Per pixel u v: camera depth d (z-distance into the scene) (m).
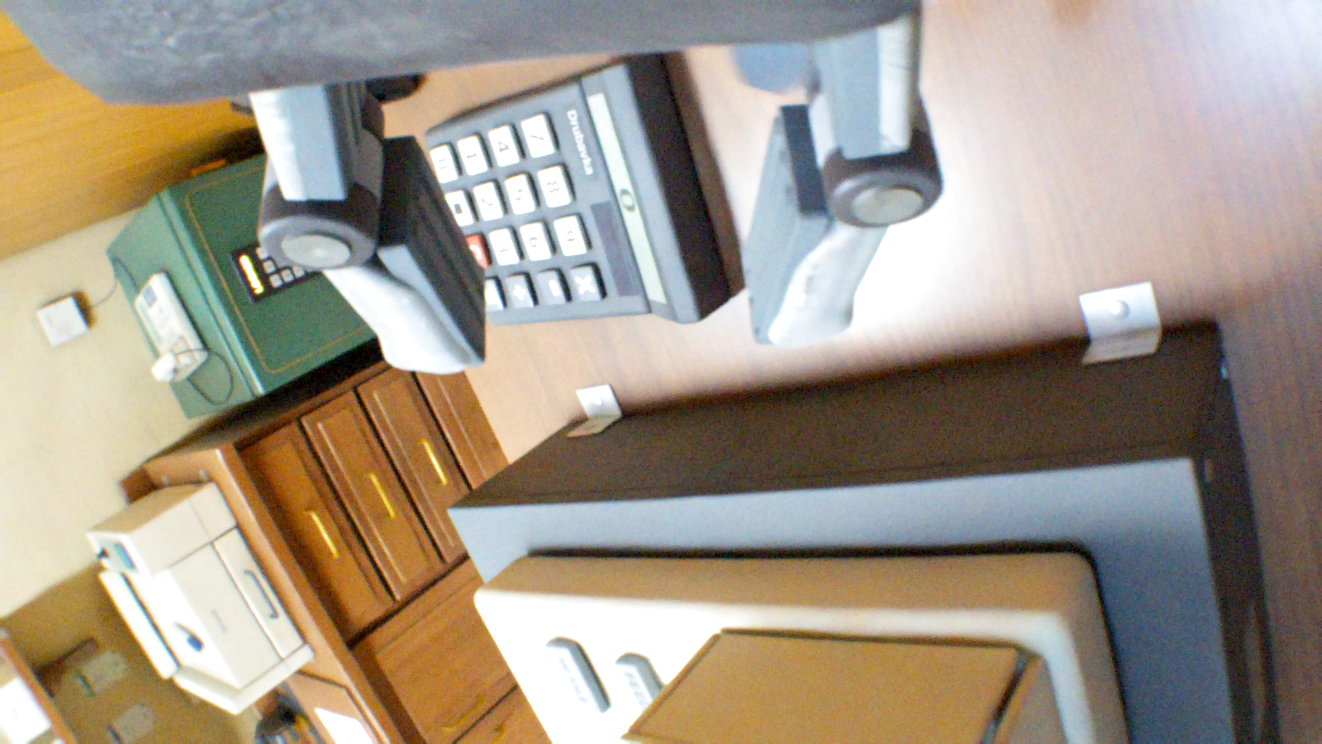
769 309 0.111
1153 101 0.312
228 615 1.518
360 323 1.762
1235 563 0.298
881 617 0.303
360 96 0.081
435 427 1.839
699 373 0.519
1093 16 0.312
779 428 0.435
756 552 0.388
